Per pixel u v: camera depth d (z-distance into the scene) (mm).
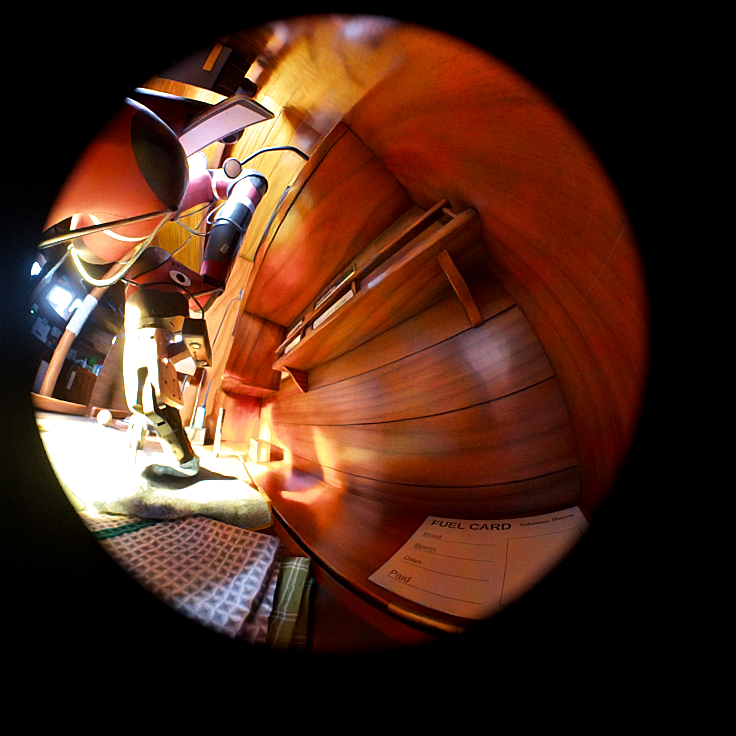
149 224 92
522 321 106
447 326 181
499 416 101
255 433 644
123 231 67
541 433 62
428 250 133
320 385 369
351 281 228
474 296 159
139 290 118
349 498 171
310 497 174
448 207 126
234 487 119
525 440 72
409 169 152
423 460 144
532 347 92
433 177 116
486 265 137
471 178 65
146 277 126
